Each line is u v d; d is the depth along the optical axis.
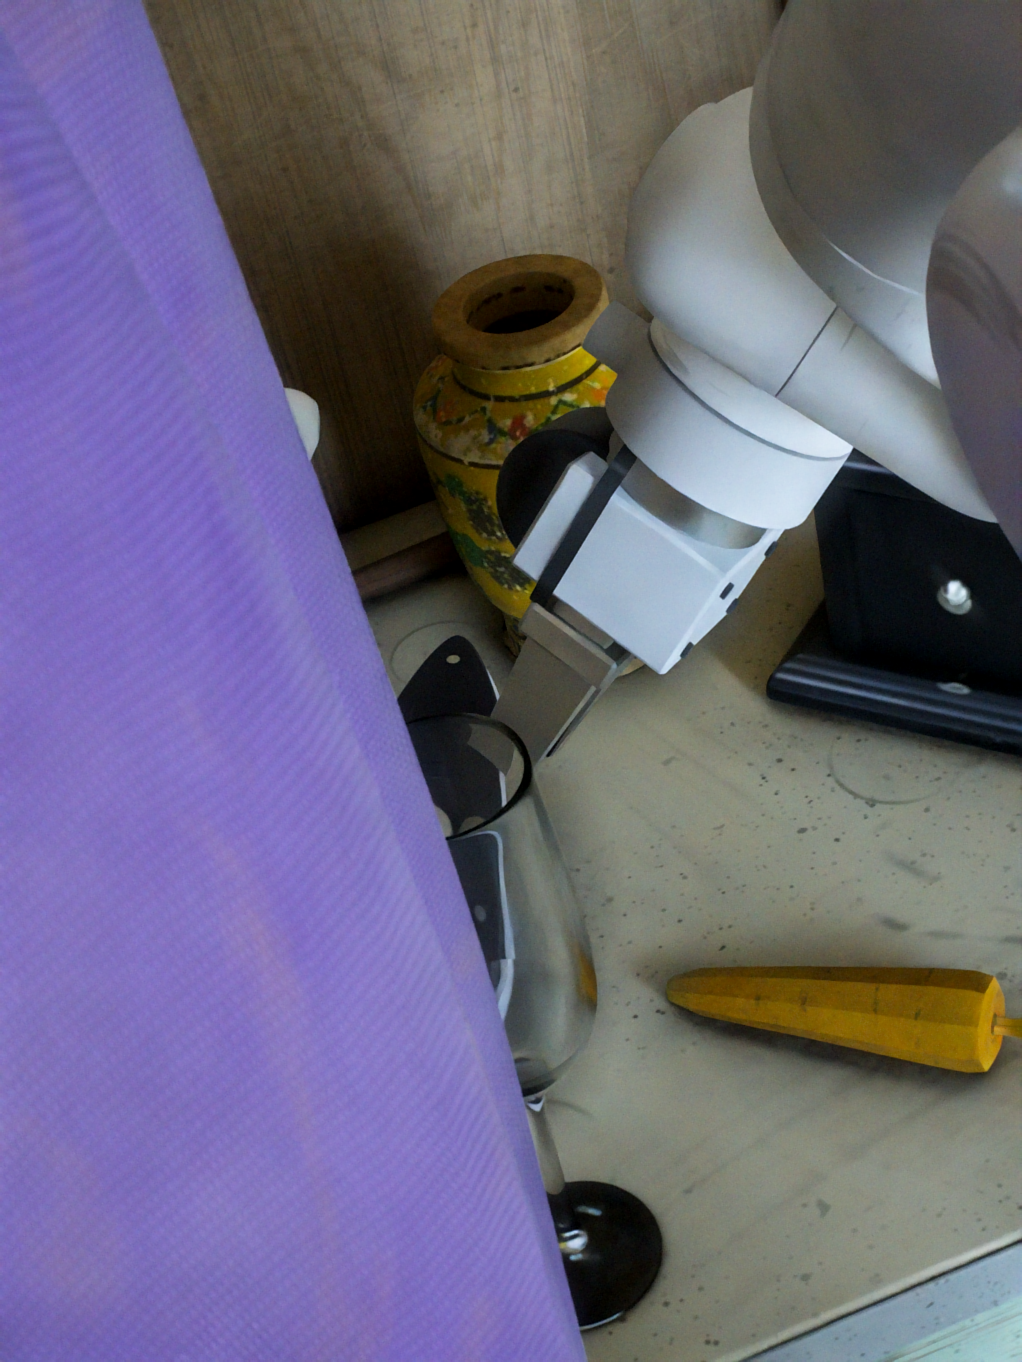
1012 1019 0.810
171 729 0.156
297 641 0.171
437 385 0.957
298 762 0.167
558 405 0.927
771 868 0.912
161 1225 0.166
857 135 0.430
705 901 0.906
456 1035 0.189
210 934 0.161
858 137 0.430
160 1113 0.163
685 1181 0.811
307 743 0.168
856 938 0.877
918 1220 0.781
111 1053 0.159
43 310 0.144
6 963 0.152
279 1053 0.168
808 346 0.640
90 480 0.147
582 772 0.973
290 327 1.067
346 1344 0.180
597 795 0.962
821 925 0.886
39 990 0.154
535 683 0.804
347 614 0.238
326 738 0.172
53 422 0.144
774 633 1.015
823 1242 0.782
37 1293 0.161
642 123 1.067
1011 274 0.289
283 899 0.166
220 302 0.211
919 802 0.923
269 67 0.996
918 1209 0.784
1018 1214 0.775
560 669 0.795
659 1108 0.836
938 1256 0.769
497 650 1.043
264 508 0.222
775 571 1.046
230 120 1.003
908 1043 0.814
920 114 0.398
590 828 0.948
